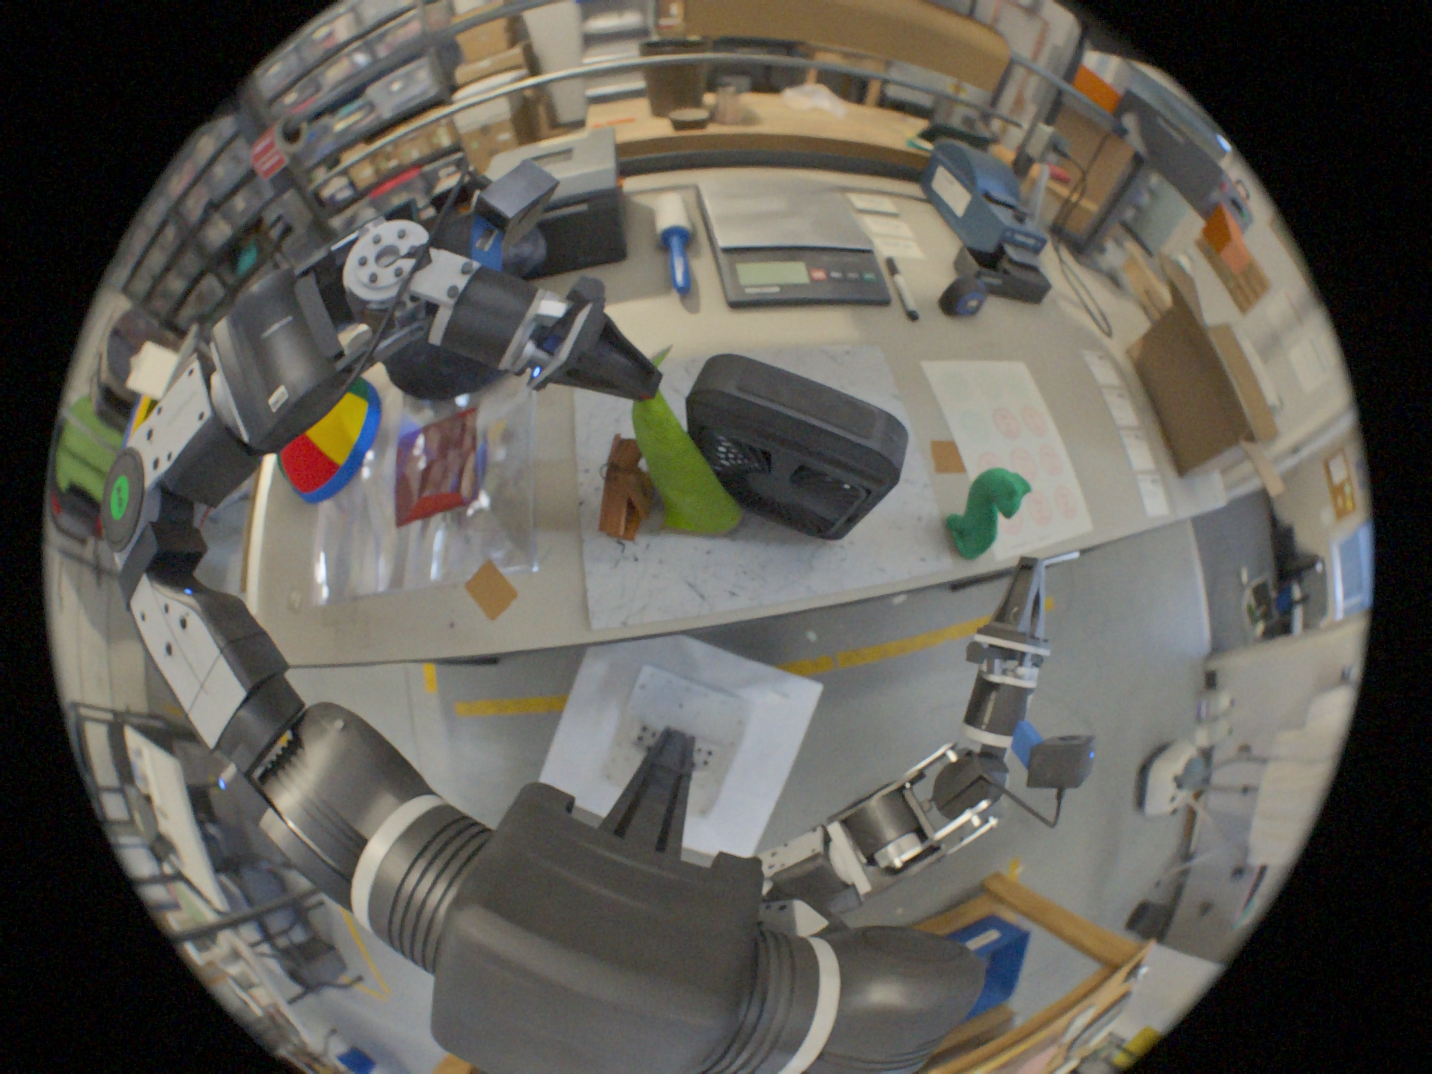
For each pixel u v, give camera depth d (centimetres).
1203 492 50.7
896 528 47.3
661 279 55.9
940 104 164.2
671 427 32.5
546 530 47.1
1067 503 48.7
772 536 47.0
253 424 13.1
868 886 27.6
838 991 11.6
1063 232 66.5
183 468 9.5
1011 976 69.5
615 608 45.2
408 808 14.7
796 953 14.0
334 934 92.3
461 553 46.4
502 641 44.3
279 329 12.7
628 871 16.8
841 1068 8.6
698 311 54.3
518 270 38.3
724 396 28.8
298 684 124.7
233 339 10.9
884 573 46.2
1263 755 56.3
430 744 123.0
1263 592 116.0
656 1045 7.5
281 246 147.2
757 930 16.0
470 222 20.3
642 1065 7.1
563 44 130.8
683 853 117.2
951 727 126.1
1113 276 63.6
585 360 23.8
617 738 81.0
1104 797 114.7
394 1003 83.5
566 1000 8.0
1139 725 121.5
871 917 109.6
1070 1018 23.9
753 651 132.5
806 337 53.4
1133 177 32.1
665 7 111.0
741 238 52.0
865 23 19.6
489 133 143.4
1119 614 134.1
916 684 129.8
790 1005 11.0
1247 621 125.6
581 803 78.5
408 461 48.8
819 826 34.8
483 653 44.0
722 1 18.2
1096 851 107.8
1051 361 54.9
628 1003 8.2
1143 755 117.5
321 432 41.2
